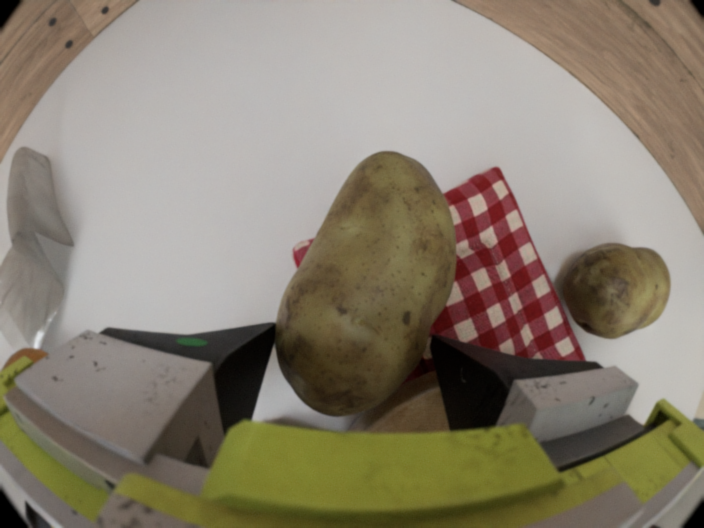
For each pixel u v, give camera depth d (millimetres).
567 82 194
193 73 182
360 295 90
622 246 117
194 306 146
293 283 103
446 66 187
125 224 155
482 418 65
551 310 139
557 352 136
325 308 91
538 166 171
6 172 166
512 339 135
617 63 147
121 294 145
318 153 166
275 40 190
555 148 175
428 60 187
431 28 198
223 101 175
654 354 144
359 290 90
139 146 167
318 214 159
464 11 209
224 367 59
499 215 151
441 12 205
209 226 156
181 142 168
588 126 183
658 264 110
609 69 159
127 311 144
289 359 92
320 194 161
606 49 145
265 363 98
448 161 168
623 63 142
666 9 60
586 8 127
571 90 192
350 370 86
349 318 89
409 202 99
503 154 171
